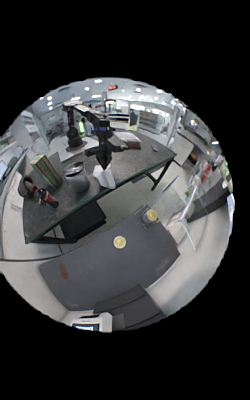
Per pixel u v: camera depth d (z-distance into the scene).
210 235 0.141
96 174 0.352
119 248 0.361
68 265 0.323
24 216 0.306
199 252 0.156
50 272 0.288
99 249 0.363
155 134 2.773
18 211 0.398
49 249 0.603
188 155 1.008
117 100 2.886
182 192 1.139
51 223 0.285
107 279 0.289
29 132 0.632
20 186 0.257
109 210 1.084
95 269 0.317
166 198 1.107
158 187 1.202
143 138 0.609
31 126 0.645
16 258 0.169
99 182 0.333
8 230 0.210
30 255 0.320
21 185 0.257
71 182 0.273
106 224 1.008
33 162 0.199
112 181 0.326
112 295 0.237
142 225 0.400
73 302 0.191
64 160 0.452
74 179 0.260
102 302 0.200
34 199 0.350
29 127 0.555
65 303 0.172
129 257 0.336
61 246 0.896
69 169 0.233
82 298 0.220
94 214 1.066
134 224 0.406
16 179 0.434
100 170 0.365
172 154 0.486
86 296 0.231
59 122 3.152
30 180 0.352
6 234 0.176
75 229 0.990
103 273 0.306
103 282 0.281
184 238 0.395
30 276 0.172
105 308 0.143
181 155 1.200
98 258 0.343
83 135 2.648
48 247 0.608
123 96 1.887
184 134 0.821
